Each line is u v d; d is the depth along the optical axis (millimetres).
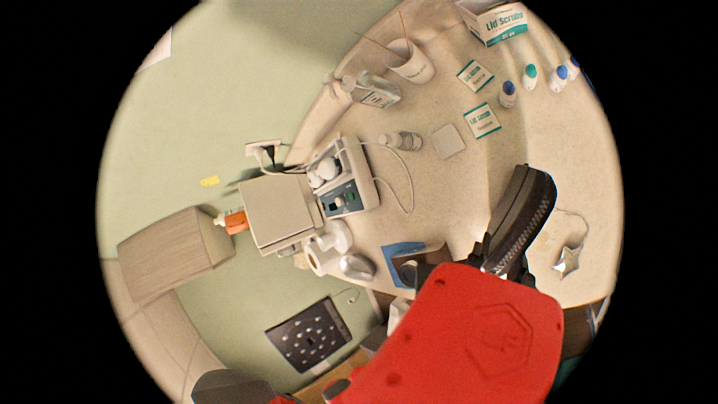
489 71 120
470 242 248
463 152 213
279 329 1347
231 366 831
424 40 156
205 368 454
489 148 178
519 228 79
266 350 1197
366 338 1687
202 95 122
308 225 602
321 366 1523
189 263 404
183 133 155
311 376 1386
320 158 411
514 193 111
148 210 211
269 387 73
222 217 516
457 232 264
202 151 248
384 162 344
